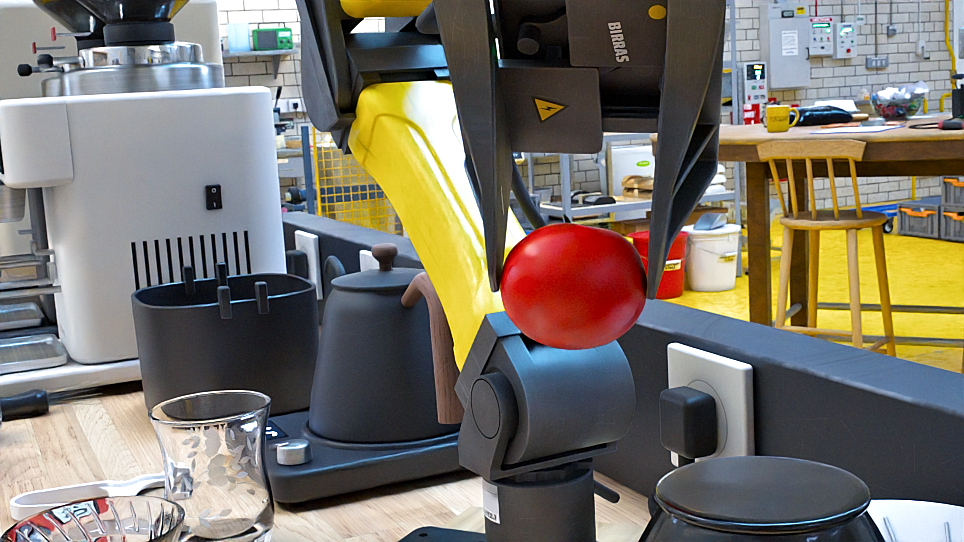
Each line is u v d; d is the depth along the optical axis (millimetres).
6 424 1176
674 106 458
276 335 1118
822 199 10560
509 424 616
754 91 9423
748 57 10060
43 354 1316
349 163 5685
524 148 531
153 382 1119
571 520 648
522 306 465
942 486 596
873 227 4129
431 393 929
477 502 875
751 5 10013
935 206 8297
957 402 597
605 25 469
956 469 586
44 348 1349
